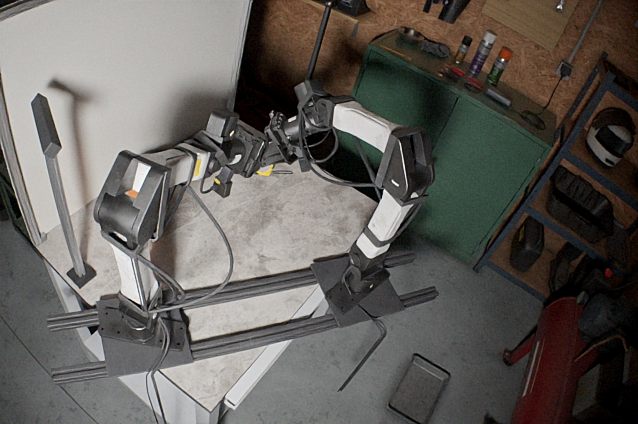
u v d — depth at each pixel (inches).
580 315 62.31
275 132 41.68
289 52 108.60
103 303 36.55
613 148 73.32
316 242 49.94
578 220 74.43
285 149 58.90
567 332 63.87
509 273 91.61
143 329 33.56
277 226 50.11
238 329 40.31
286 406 65.78
